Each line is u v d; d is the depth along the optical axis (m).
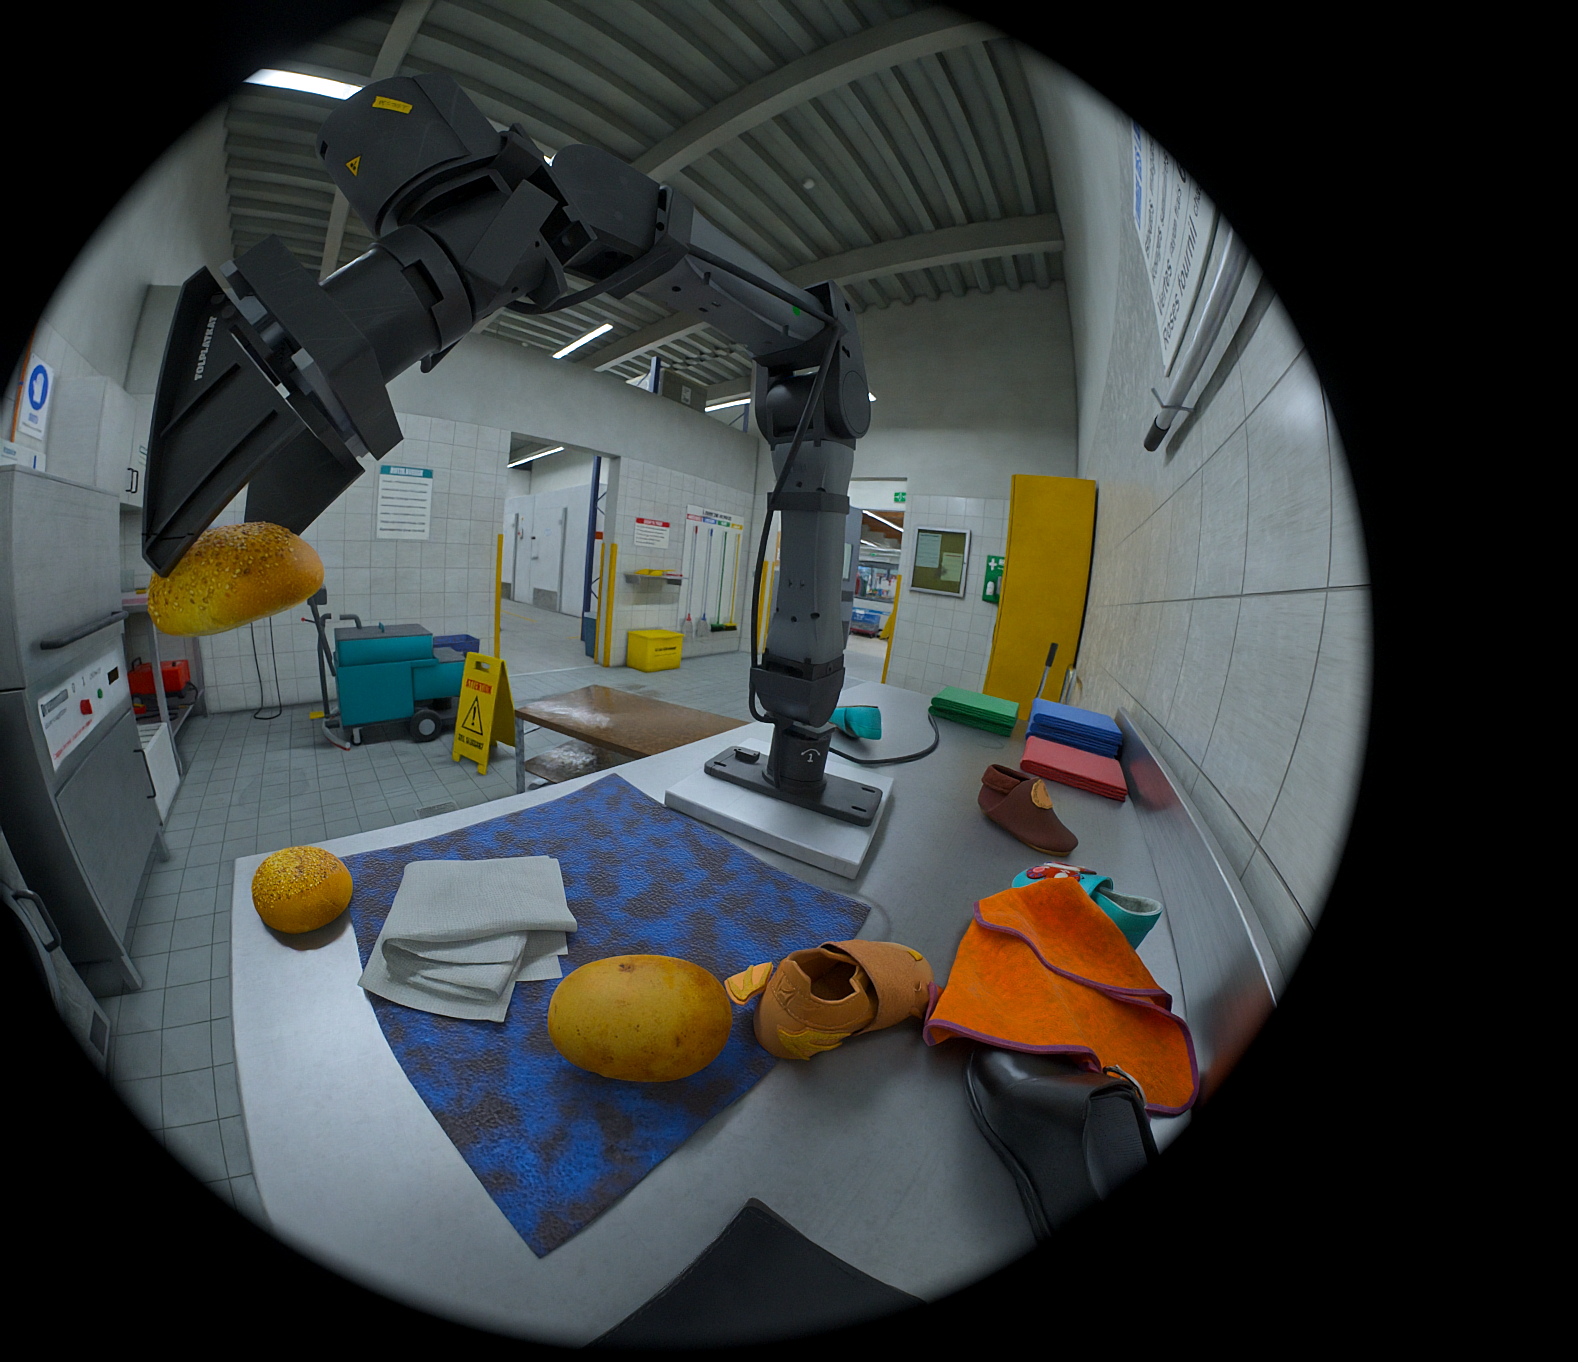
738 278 0.230
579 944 0.247
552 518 8.577
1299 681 0.136
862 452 4.625
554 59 1.346
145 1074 0.329
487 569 3.546
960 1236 0.063
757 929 0.270
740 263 0.227
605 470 11.417
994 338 3.297
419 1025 0.166
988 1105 0.115
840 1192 0.098
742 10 0.986
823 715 0.405
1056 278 2.622
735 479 5.475
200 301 0.080
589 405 3.844
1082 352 2.009
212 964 0.713
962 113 1.318
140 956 0.598
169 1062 0.397
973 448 3.714
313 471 0.169
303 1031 0.139
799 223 3.057
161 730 1.299
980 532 3.792
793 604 0.384
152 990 0.534
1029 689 1.890
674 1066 0.145
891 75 1.216
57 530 0.465
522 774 1.967
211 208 1.526
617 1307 0.053
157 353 1.428
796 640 0.382
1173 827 0.264
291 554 0.133
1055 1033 0.130
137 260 0.947
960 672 4.071
